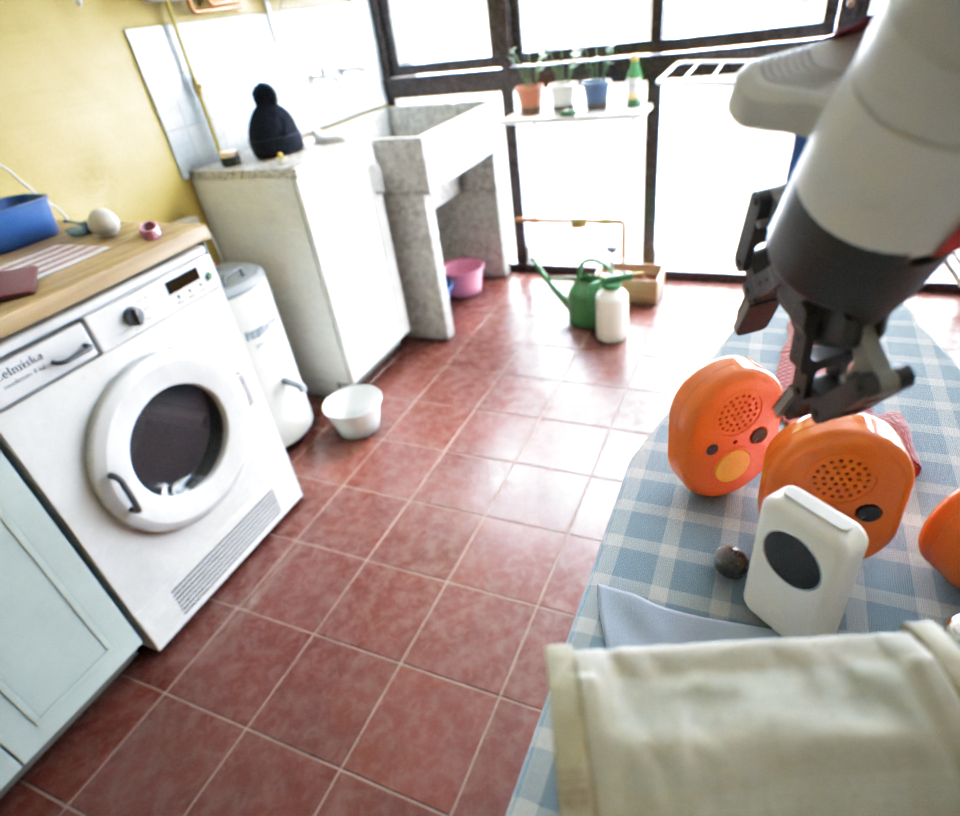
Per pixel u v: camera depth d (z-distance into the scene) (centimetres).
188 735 135.5
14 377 113.6
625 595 46.8
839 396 31.6
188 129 205.8
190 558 157.8
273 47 234.6
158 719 139.6
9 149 160.1
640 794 21.9
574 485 187.4
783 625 41.4
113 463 131.0
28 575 121.0
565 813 21.7
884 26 20.0
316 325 226.5
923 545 43.2
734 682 24.3
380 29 288.2
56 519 128.0
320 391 247.3
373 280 239.0
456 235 323.2
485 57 278.8
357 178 220.9
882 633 25.4
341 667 145.0
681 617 44.9
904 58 19.4
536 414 220.5
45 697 127.7
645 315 272.9
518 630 147.7
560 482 189.3
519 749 124.5
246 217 209.8
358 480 201.7
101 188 182.7
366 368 242.9
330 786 123.1
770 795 21.5
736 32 237.2
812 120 26.7
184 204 209.2
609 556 50.6
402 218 247.4
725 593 46.3
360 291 232.1
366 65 287.3
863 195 23.1
